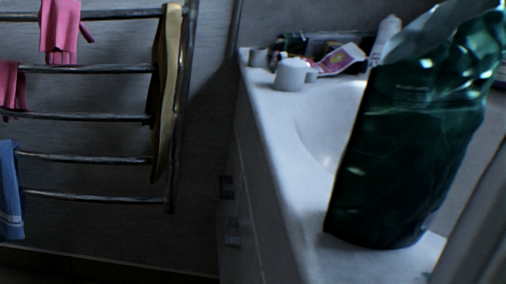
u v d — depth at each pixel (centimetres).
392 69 37.5
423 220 42.0
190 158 122.6
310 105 79.0
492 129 68.5
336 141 80.8
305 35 95.1
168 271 143.0
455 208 67.4
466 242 29.4
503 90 73.7
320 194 53.0
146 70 102.8
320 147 79.0
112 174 132.8
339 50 85.5
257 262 69.2
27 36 119.9
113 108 122.4
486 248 12.9
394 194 40.8
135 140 125.1
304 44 94.7
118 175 132.3
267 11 98.8
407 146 38.8
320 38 93.4
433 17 38.1
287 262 53.4
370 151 40.8
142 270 146.0
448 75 36.4
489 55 35.8
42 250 156.5
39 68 108.8
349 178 43.1
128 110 121.4
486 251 12.9
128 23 110.2
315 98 80.1
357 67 86.1
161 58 99.1
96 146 129.9
